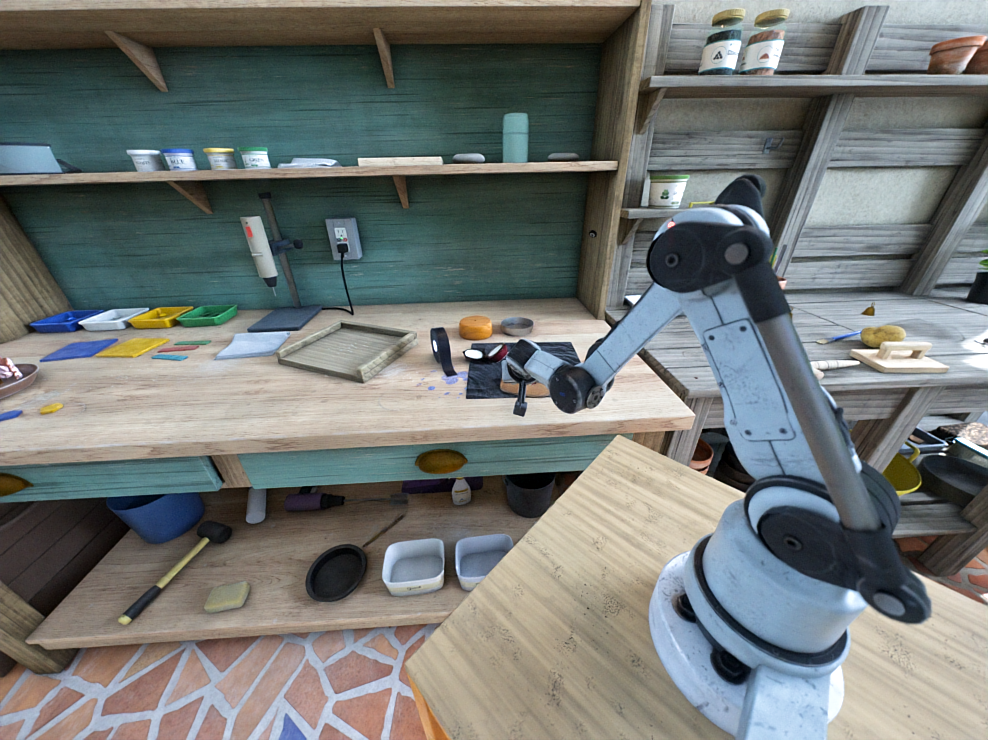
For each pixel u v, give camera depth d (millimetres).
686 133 1013
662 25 855
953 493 1194
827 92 924
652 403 658
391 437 609
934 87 885
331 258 1131
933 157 1081
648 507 483
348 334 939
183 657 1056
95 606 1022
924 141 1058
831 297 1250
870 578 179
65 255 1080
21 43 810
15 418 656
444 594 1035
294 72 900
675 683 313
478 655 336
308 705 953
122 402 697
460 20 758
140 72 882
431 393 704
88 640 980
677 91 884
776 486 233
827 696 239
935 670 318
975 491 1238
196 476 662
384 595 1036
